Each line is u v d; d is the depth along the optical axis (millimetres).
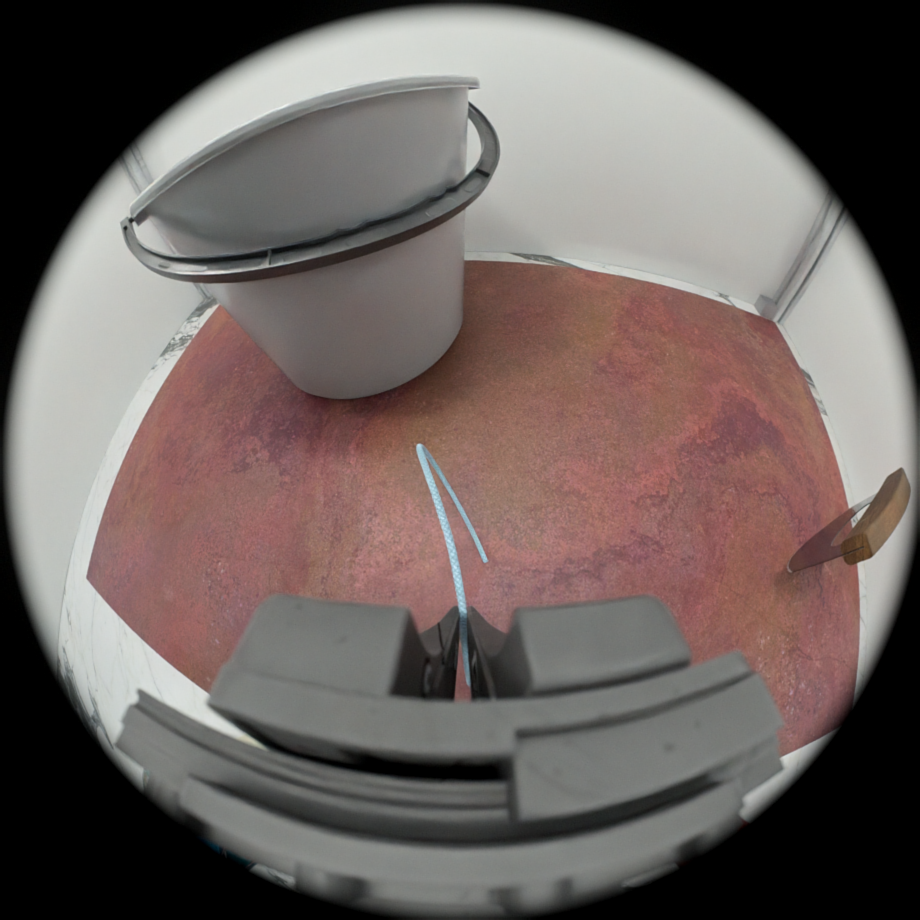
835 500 194
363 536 233
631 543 213
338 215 129
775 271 270
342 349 222
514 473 246
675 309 328
